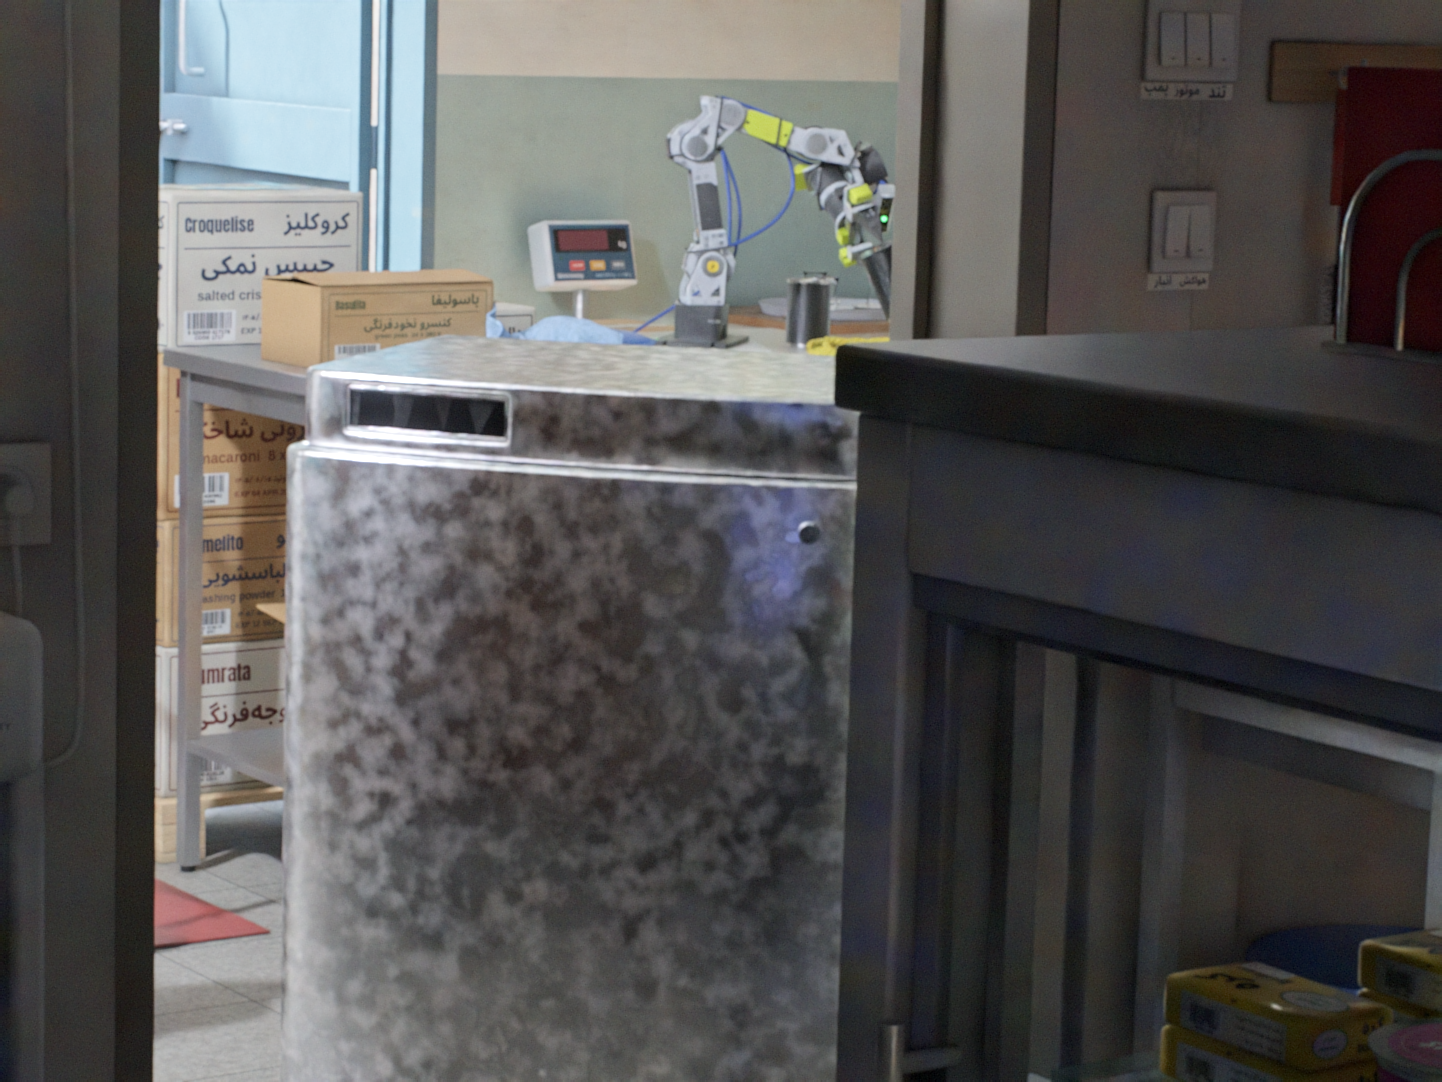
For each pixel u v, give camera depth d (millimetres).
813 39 8614
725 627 4155
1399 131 1617
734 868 4193
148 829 3069
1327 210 3770
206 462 5941
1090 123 3567
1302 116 3731
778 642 4149
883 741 1624
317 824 4339
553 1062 4270
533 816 4236
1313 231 3762
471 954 4282
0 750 2591
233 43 8848
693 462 4166
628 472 4168
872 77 8731
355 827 4317
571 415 4190
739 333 6352
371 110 8188
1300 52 3706
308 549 4299
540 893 4246
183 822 5876
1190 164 3651
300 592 4312
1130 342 1661
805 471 4149
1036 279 3554
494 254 8182
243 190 6039
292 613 4327
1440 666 1346
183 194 5852
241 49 8807
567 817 4224
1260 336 1714
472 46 8076
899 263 3690
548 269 8125
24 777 2609
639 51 8334
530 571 4197
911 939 1635
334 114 8284
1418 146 1609
